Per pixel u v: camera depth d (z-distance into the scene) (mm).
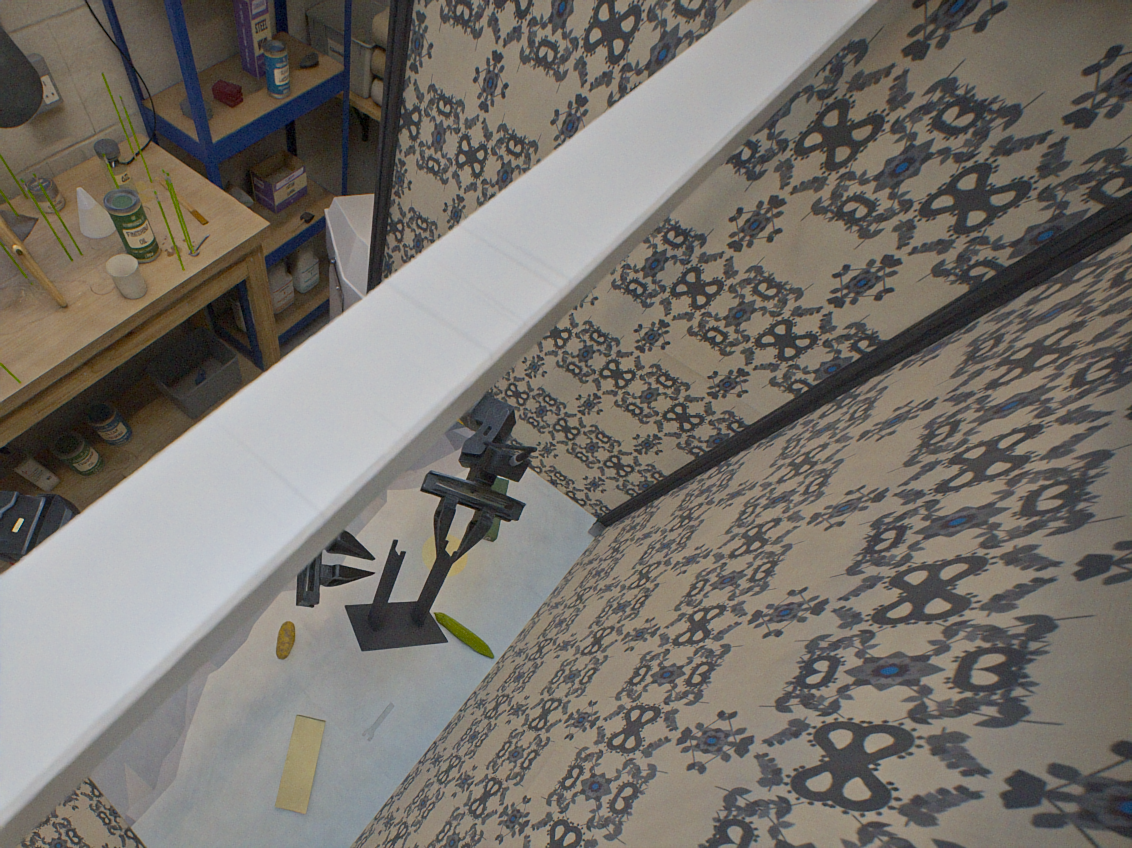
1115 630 175
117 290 1106
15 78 768
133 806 774
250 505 65
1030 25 315
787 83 114
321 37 1475
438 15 548
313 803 787
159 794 782
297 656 874
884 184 407
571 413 844
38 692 55
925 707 210
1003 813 163
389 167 725
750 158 453
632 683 429
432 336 78
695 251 538
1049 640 190
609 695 447
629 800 319
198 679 852
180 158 1476
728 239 509
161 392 1852
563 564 965
